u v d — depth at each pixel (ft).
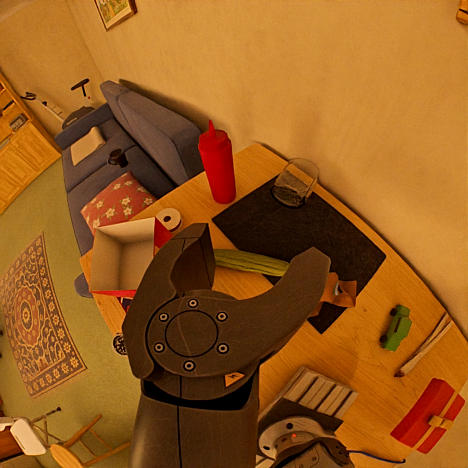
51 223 4.937
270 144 1.675
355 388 0.746
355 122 0.870
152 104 2.285
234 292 1.111
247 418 0.184
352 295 0.948
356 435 0.556
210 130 0.864
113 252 1.151
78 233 2.960
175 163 2.240
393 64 0.452
